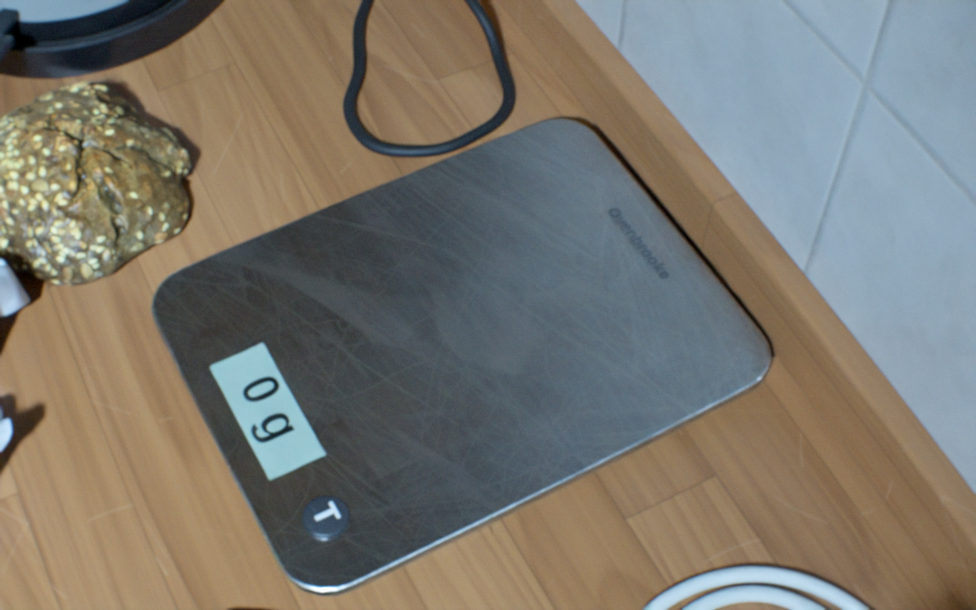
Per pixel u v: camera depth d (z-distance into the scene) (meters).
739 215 0.550
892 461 0.496
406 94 0.645
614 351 0.535
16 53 0.634
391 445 0.509
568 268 0.560
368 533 0.486
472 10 0.650
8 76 0.653
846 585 0.494
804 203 0.513
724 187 0.559
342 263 0.560
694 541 0.505
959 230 0.425
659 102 0.588
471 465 0.504
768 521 0.511
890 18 0.415
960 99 0.398
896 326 0.484
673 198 0.587
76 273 0.563
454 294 0.551
